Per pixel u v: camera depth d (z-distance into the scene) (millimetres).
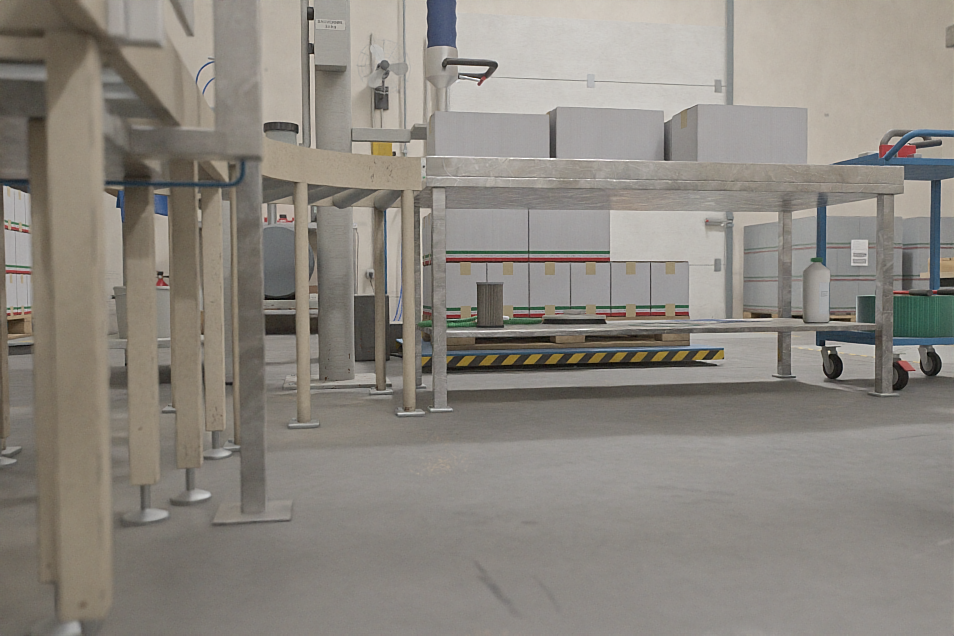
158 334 3400
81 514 806
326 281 3316
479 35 7648
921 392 2963
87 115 795
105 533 823
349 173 2403
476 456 1893
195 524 1361
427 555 1195
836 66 8397
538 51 7754
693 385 3219
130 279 1354
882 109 8507
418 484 1627
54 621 923
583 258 4033
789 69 8305
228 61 1141
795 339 5921
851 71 8429
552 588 1060
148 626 950
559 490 1571
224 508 1435
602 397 2888
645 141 3011
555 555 1191
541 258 3996
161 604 1016
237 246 1383
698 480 1644
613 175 2635
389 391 3007
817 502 1471
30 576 1119
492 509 1440
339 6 3191
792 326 2820
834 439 2071
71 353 799
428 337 4613
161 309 3401
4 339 1819
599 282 4051
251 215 1385
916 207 8615
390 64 7285
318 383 3240
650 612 980
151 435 1368
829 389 3066
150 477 1370
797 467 1756
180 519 1391
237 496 1543
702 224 8107
